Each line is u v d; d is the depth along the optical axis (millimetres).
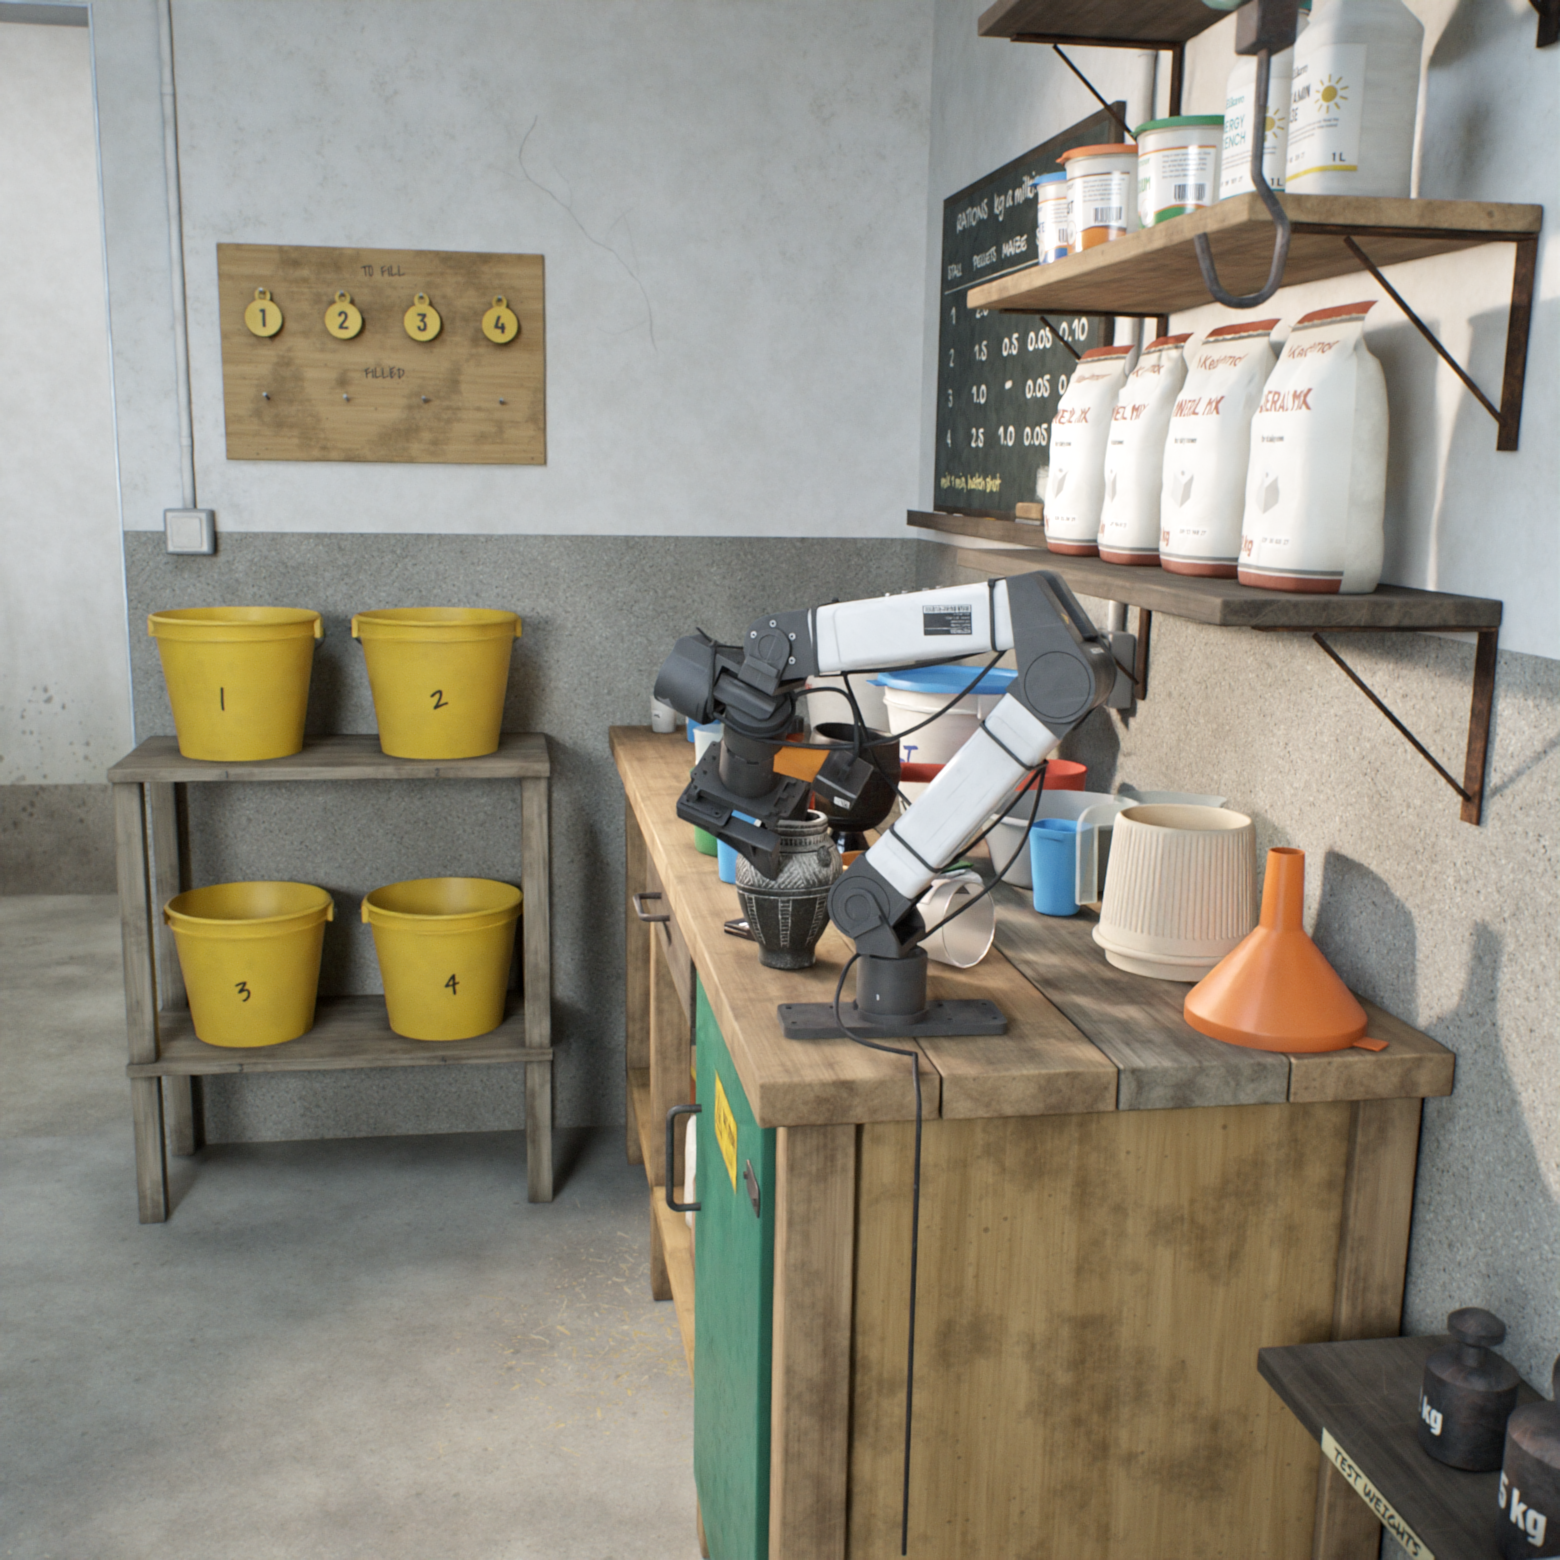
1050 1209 1488
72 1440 2350
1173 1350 1537
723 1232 1752
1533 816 1365
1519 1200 1393
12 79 4762
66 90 4789
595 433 3216
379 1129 3418
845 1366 1469
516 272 3120
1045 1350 1515
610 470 3234
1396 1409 1335
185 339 3054
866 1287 1474
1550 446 1336
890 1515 1523
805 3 3124
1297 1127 1512
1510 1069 1402
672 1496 2246
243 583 3166
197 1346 2603
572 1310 2732
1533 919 1368
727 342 3222
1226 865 1641
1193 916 1642
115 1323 2667
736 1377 1670
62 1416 2408
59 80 4781
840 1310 1458
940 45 3119
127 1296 2753
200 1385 2494
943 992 1617
